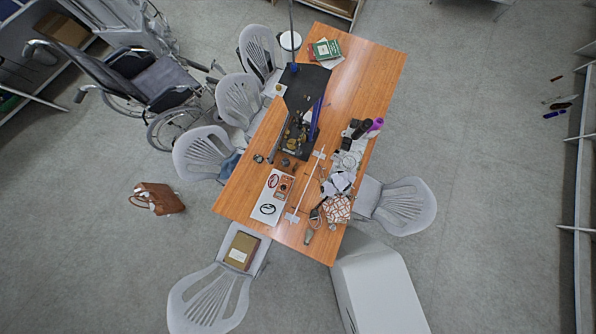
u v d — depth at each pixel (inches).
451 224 71.95
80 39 82.37
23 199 70.54
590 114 80.52
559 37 96.82
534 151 80.87
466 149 80.40
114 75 49.70
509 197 75.42
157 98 51.56
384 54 55.72
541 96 88.01
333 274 56.06
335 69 53.91
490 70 91.41
